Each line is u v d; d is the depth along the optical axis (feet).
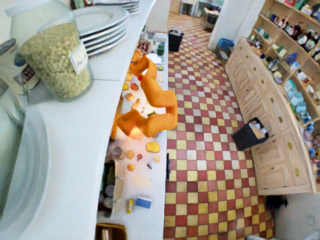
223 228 4.254
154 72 2.028
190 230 4.207
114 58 0.929
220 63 10.153
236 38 9.377
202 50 11.040
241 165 5.839
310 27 2.990
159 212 2.562
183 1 15.017
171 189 5.064
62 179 0.475
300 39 3.425
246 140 5.586
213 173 5.551
